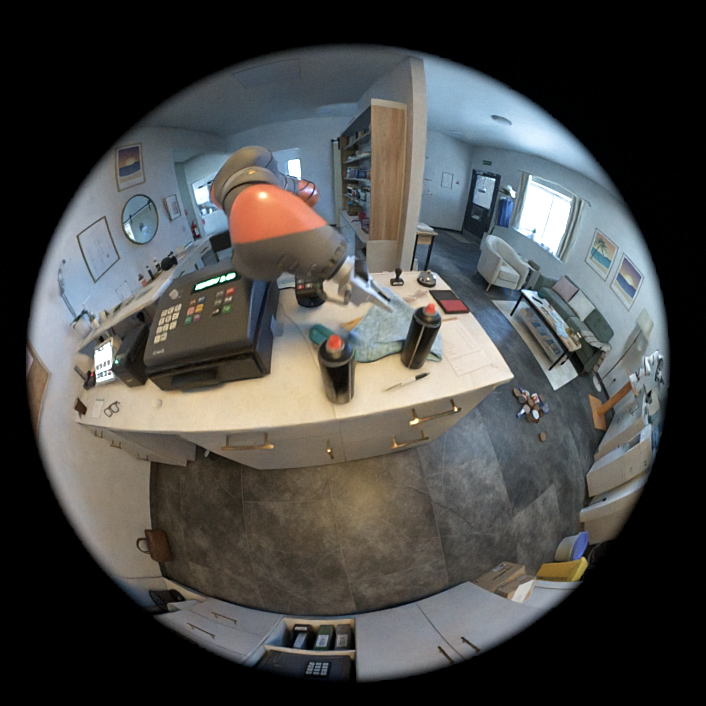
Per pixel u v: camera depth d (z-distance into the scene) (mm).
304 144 2252
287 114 1328
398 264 1875
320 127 1942
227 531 823
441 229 4281
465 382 469
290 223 221
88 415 342
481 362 504
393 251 1794
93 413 355
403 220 1492
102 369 425
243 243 226
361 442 732
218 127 970
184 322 412
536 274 2302
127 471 661
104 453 493
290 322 613
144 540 441
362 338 551
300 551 803
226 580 561
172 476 989
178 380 400
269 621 311
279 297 702
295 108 1141
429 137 2123
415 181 1128
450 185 3189
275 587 606
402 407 442
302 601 552
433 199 3570
